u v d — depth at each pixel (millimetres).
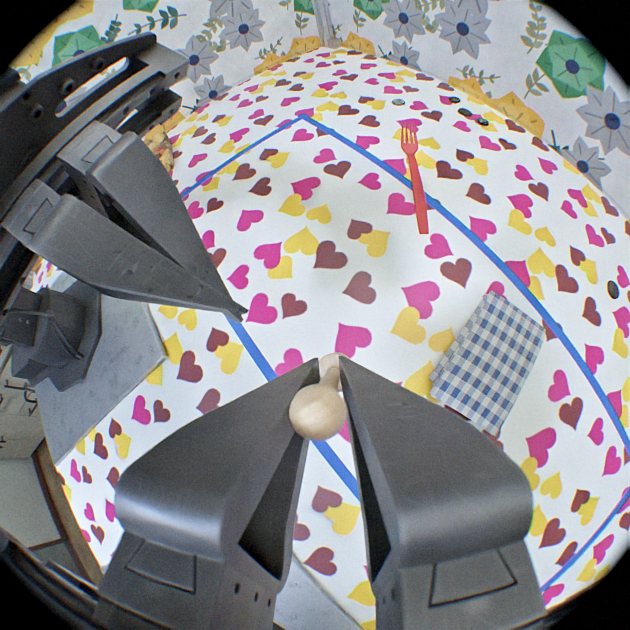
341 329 299
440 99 382
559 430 212
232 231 370
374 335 289
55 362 330
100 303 378
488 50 262
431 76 409
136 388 332
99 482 302
